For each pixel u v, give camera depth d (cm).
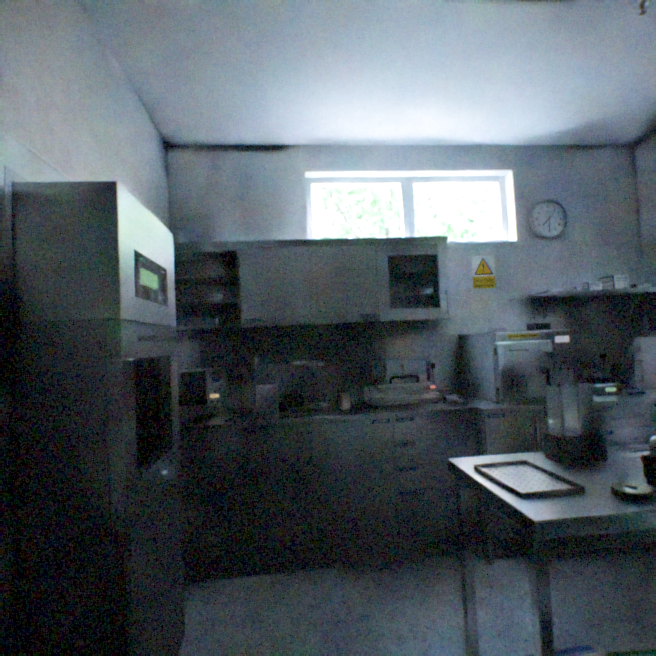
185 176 314.0
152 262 164.4
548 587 105.6
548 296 337.6
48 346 128.6
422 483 261.2
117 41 206.4
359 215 551.7
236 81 242.0
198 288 307.4
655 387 301.7
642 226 345.9
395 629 202.6
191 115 275.1
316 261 288.5
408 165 331.3
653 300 338.5
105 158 201.0
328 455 252.1
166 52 215.6
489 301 332.6
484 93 265.8
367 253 292.3
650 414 269.6
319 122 291.4
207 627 210.5
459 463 151.8
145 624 141.0
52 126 154.8
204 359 309.1
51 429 127.6
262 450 252.7
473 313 330.8
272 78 240.8
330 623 209.2
